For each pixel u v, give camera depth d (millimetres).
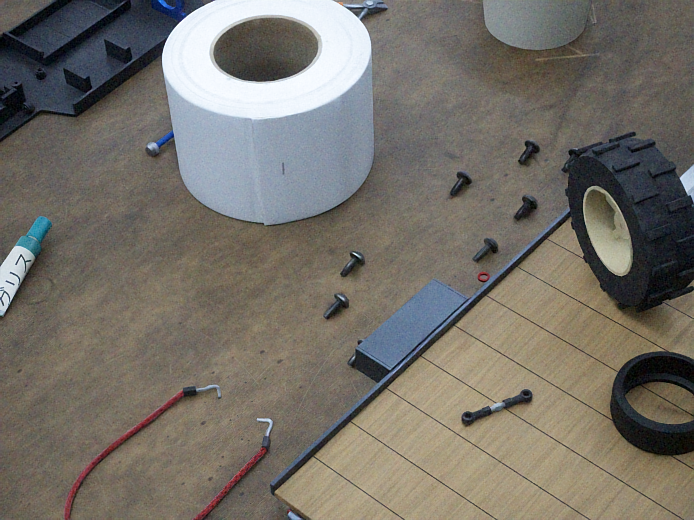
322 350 1006
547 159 1135
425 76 1212
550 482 852
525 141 1134
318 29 1085
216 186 1083
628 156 888
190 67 1060
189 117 1049
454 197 1108
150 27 1268
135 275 1063
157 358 1006
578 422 882
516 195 1108
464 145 1150
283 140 1036
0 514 920
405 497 848
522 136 1155
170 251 1079
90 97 1195
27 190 1131
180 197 1120
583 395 896
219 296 1045
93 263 1073
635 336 928
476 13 1270
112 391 987
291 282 1052
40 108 1196
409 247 1073
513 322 940
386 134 1162
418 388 905
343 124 1056
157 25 1270
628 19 1256
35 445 958
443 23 1262
